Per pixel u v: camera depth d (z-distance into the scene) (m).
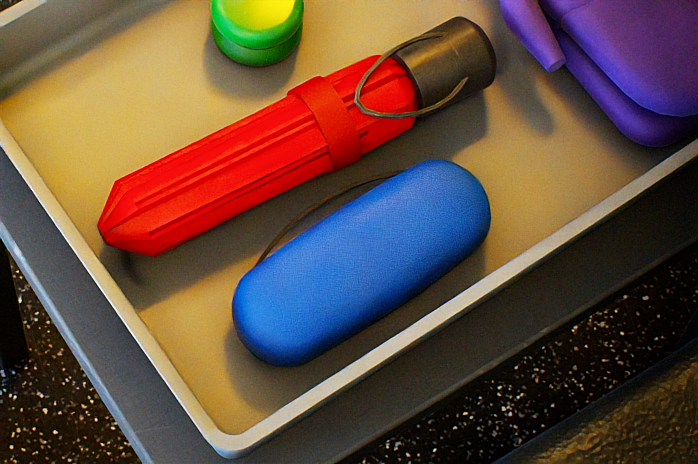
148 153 1.124
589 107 1.135
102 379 1.069
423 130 1.129
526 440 1.511
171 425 1.057
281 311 1.040
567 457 0.988
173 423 1.057
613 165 1.118
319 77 1.095
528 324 1.080
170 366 1.018
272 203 1.110
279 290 1.043
